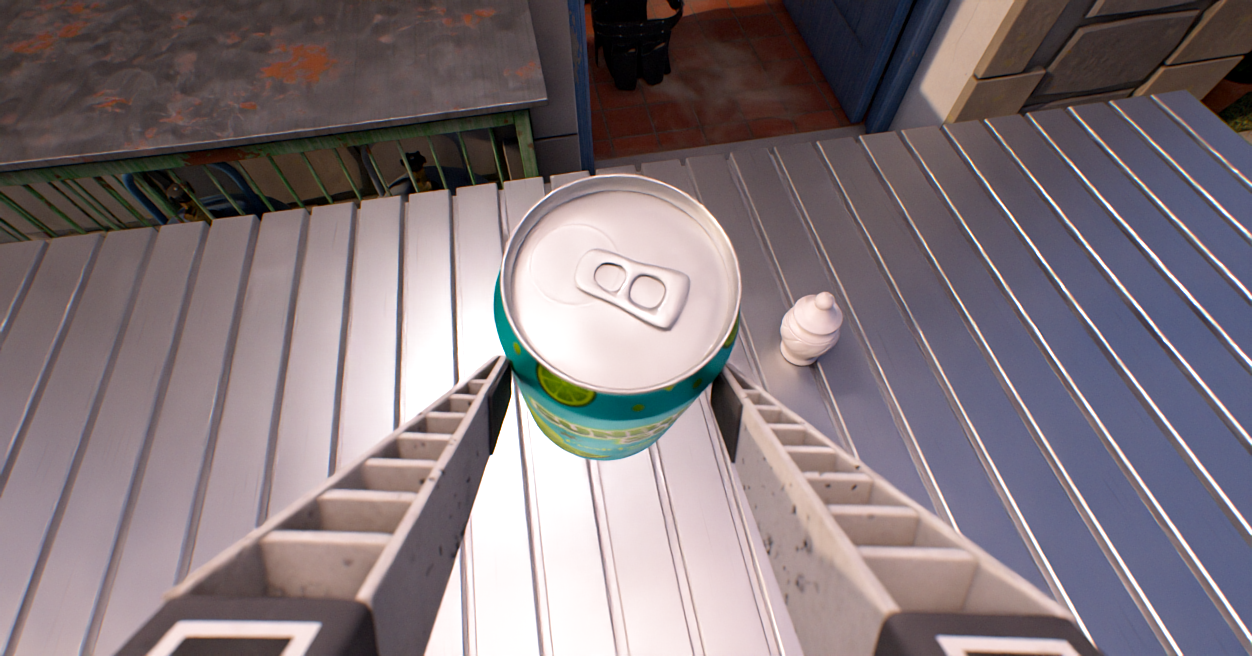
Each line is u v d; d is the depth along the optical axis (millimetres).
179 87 796
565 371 135
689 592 449
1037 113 725
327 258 619
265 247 629
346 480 90
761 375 539
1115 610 428
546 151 1428
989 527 460
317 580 75
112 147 732
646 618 429
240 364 551
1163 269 594
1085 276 590
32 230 1375
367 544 73
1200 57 1571
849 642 74
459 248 624
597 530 465
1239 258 598
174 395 534
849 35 1868
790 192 674
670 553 454
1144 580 438
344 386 550
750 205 656
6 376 548
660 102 2018
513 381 537
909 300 578
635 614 431
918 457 497
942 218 635
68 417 524
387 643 69
